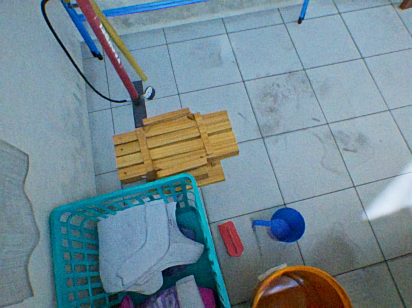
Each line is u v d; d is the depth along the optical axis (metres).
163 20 1.035
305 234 0.818
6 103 0.520
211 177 0.849
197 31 1.063
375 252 0.806
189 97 0.963
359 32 1.083
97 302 0.679
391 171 0.892
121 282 0.613
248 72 1.005
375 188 0.871
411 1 1.082
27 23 0.670
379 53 1.051
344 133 0.933
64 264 0.537
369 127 0.943
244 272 0.778
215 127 0.804
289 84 0.993
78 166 0.761
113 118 0.928
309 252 0.801
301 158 0.898
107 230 0.676
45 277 0.508
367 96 0.985
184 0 0.900
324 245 0.809
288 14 1.105
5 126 0.501
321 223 0.830
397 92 0.994
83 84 0.955
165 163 0.763
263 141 0.914
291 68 1.017
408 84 1.007
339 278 0.778
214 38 1.054
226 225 0.787
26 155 0.487
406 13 1.124
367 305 0.758
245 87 0.983
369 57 1.044
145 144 0.761
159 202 0.661
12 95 0.544
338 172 0.885
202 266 0.777
